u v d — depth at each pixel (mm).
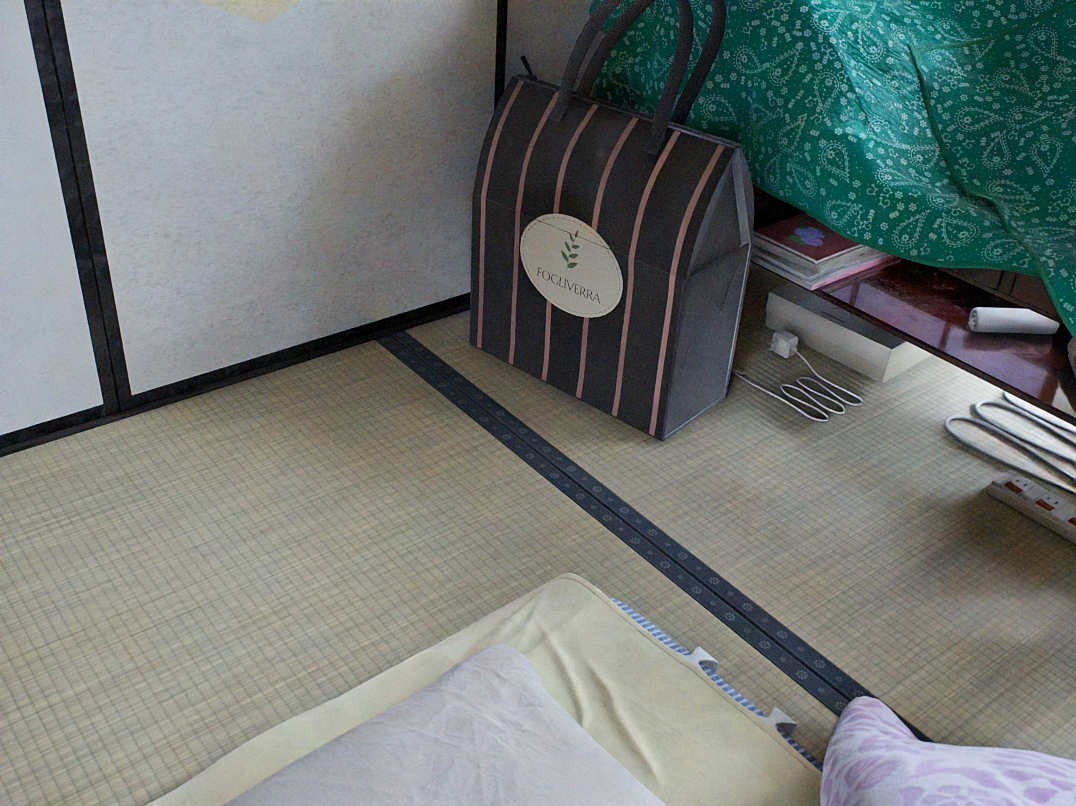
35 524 1521
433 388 1854
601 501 1625
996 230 1454
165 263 1677
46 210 1532
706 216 1573
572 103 1712
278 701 1286
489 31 1846
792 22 1590
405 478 1647
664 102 1596
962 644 1421
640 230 1629
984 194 1517
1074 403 1665
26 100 1452
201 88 1587
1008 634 1440
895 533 1599
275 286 1817
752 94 1651
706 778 1122
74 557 1470
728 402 1865
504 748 1010
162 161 1601
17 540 1493
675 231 1593
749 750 1154
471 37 1830
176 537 1513
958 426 1840
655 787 1110
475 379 1884
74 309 1623
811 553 1552
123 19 1479
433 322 2039
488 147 1787
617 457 1718
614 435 1767
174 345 1752
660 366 1699
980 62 1622
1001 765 864
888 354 1907
